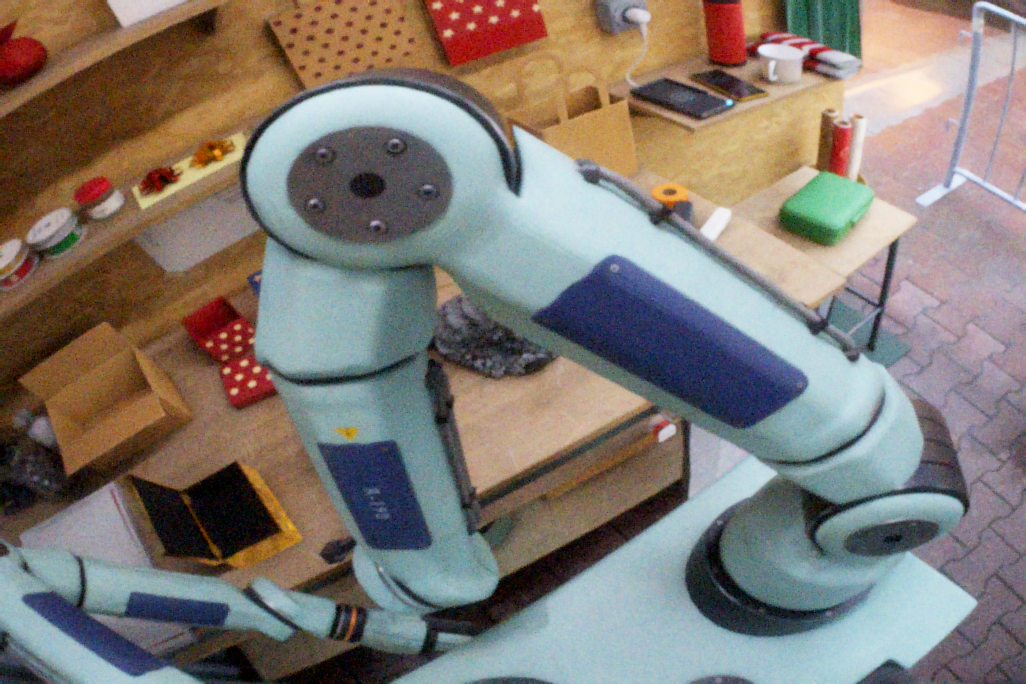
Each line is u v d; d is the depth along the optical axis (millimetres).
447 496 395
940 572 1366
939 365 1738
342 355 298
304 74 849
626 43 1127
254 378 993
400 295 285
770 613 495
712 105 1081
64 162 770
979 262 1939
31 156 726
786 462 371
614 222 272
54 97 674
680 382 310
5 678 682
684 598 570
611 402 890
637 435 1269
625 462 1562
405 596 439
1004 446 1532
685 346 295
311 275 272
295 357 299
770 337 308
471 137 230
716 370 305
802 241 1287
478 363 917
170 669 386
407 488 366
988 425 1585
